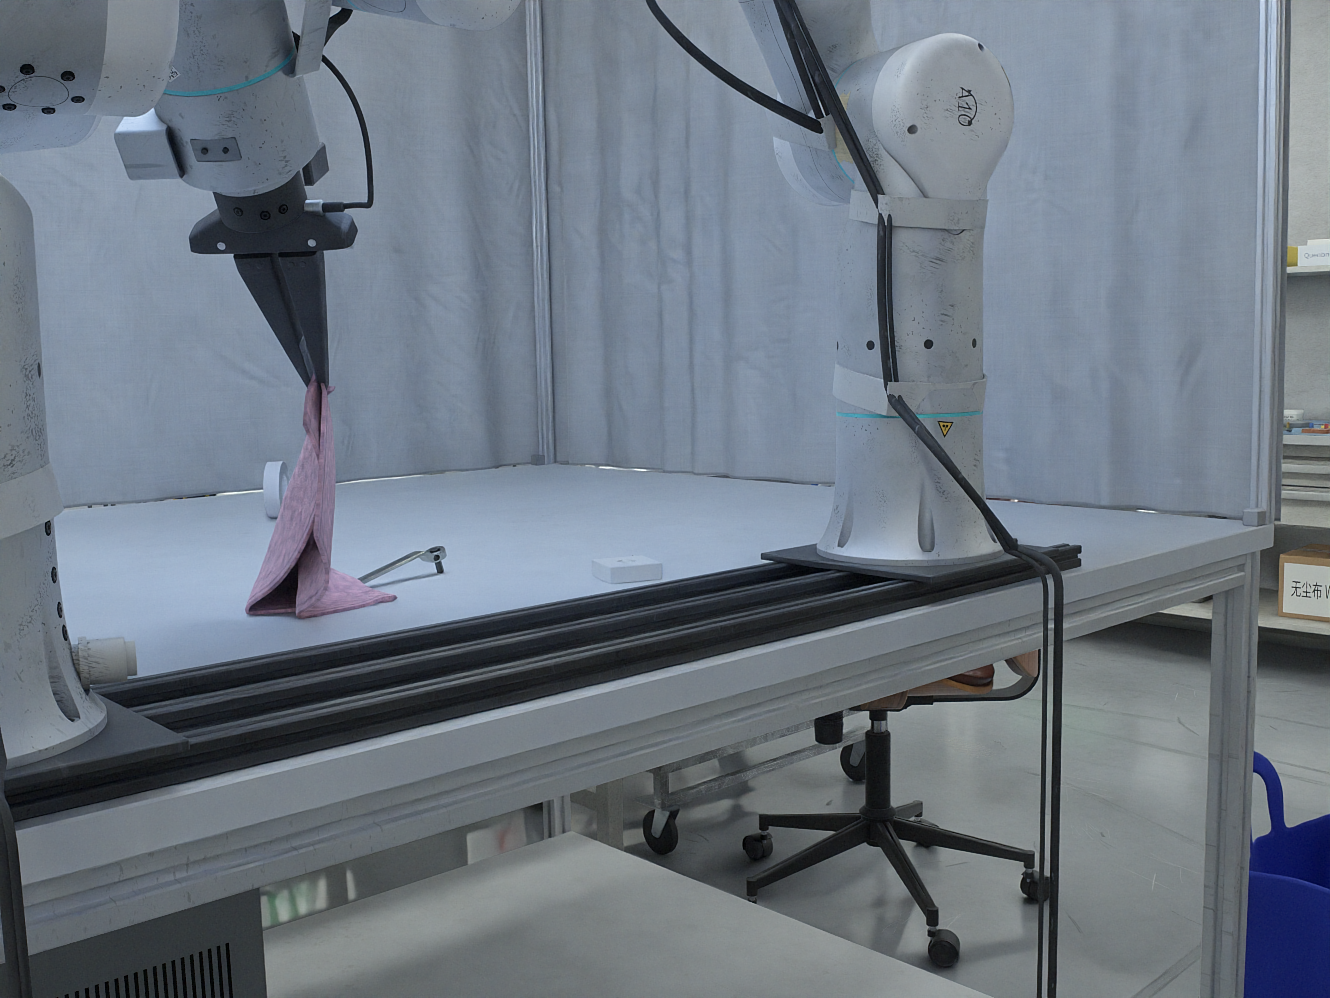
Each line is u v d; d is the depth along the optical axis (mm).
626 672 851
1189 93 1503
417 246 2235
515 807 796
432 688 755
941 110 1052
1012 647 1146
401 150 2199
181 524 1671
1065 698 4126
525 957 1946
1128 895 2659
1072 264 1637
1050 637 1186
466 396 2300
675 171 2131
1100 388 1615
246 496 1982
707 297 2110
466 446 2310
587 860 2312
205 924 1413
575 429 2365
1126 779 3357
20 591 621
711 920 2058
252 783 670
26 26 602
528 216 2371
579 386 2353
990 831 3030
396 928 2052
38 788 611
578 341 2344
